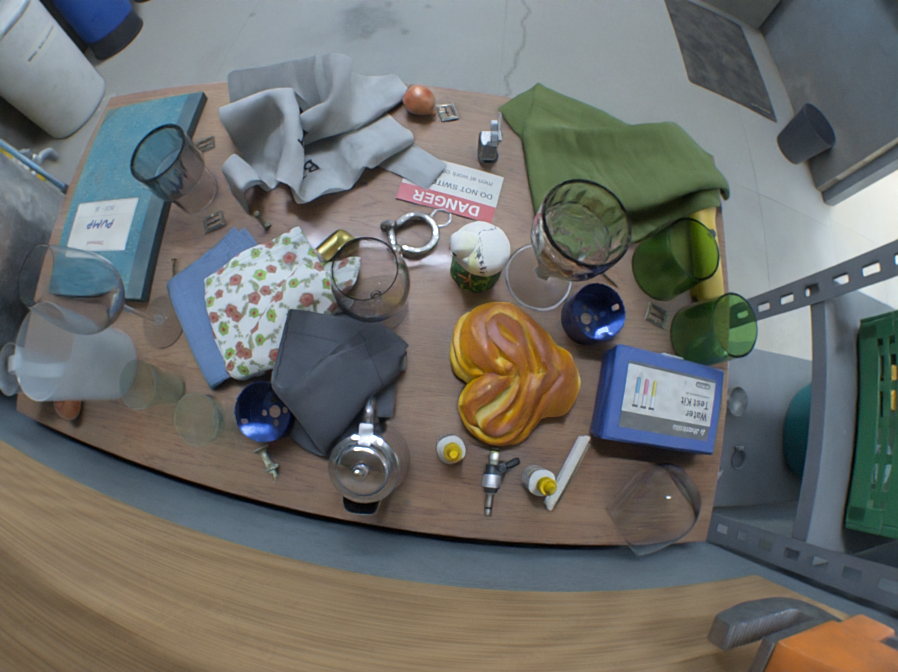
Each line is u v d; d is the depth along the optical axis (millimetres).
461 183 504
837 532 304
